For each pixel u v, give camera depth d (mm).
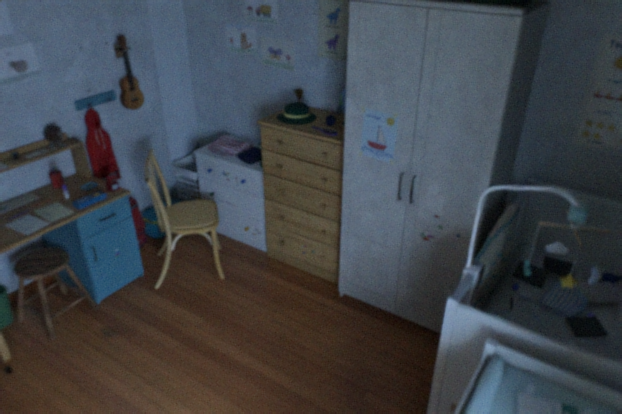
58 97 3327
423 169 2728
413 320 3223
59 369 2935
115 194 3302
